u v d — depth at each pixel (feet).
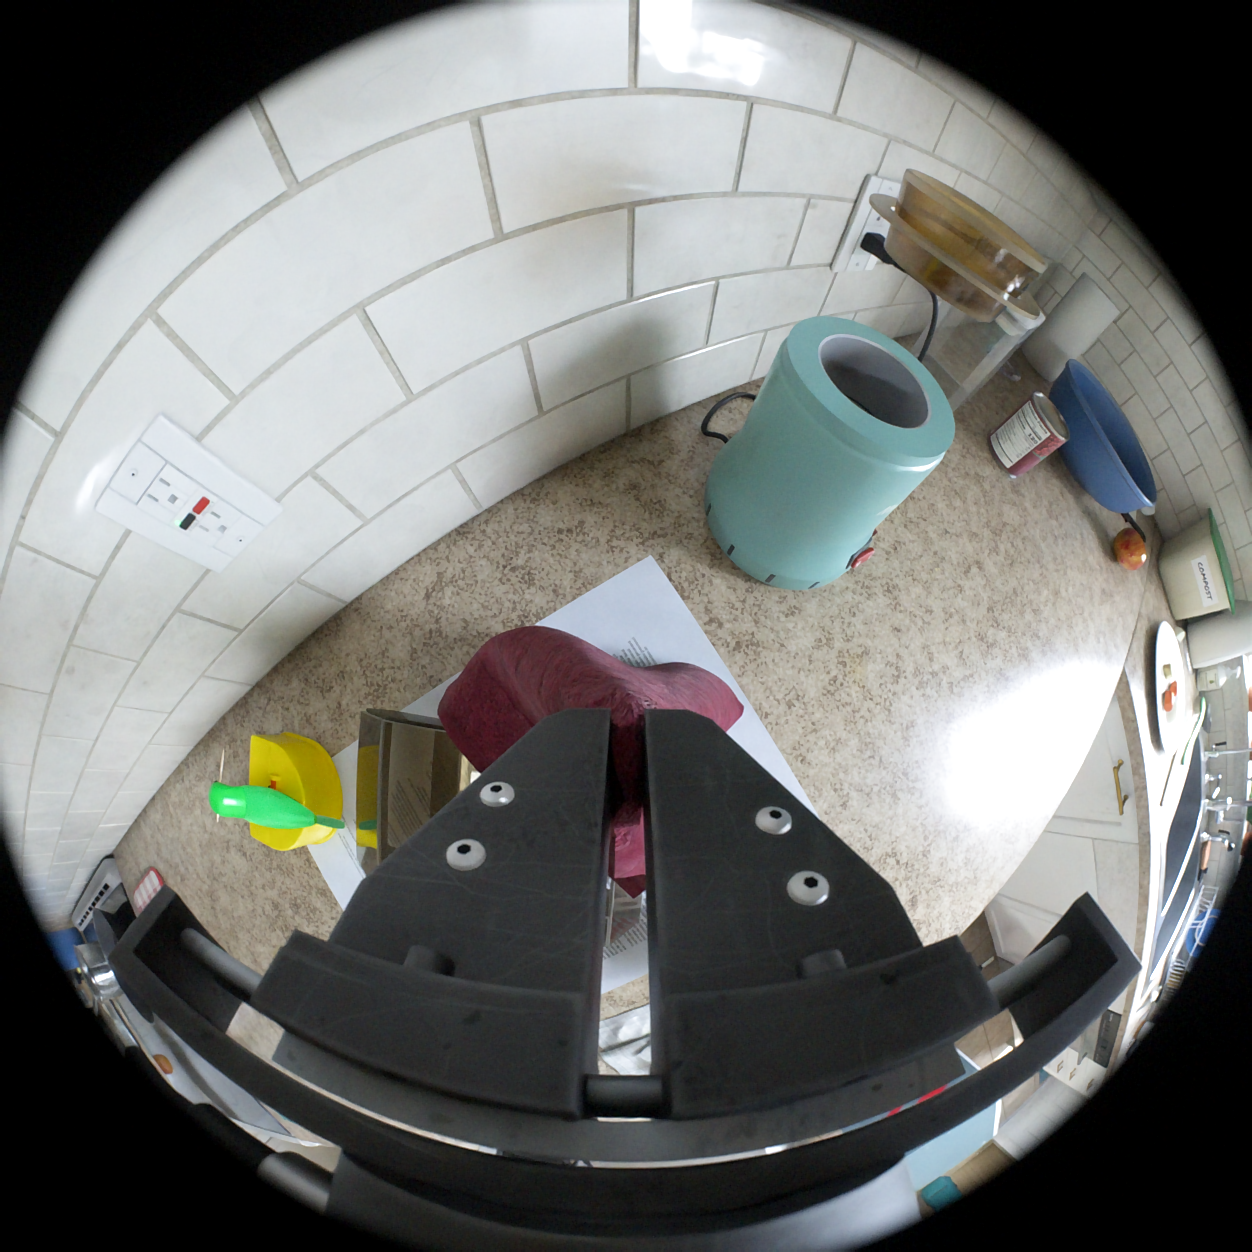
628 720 0.304
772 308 0.925
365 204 0.264
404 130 0.182
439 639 1.088
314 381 0.480
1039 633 1.102
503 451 0.976
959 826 0.974
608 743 0.285
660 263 0.643
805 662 1.080
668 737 0.285
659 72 0.195
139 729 0.669
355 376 0.532
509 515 1.160
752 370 1.211
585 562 1.131
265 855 0.934
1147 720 1.006
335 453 0.650
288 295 0.315
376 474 0.772
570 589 1.116
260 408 0.440
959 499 1.202
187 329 0.224
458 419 0.789
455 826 0.196
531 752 0.266
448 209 0.347
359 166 0.201
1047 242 0.684
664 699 0.454
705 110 0.284
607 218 0.489
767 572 1.034
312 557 0.834
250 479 0.534
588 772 0.247
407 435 0.737
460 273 0.473
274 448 0.526
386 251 0.359
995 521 1.191
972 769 1.010
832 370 0.714
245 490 0.528
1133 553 1.021
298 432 0.541
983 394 1.348
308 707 1.043
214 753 0.997
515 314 0.618
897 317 1.200
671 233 0.571
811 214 0.590
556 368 0.813
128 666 0.521
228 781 0.980
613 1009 0.878
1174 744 0.892
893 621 1.105
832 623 1.102
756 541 0.972
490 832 0.194
